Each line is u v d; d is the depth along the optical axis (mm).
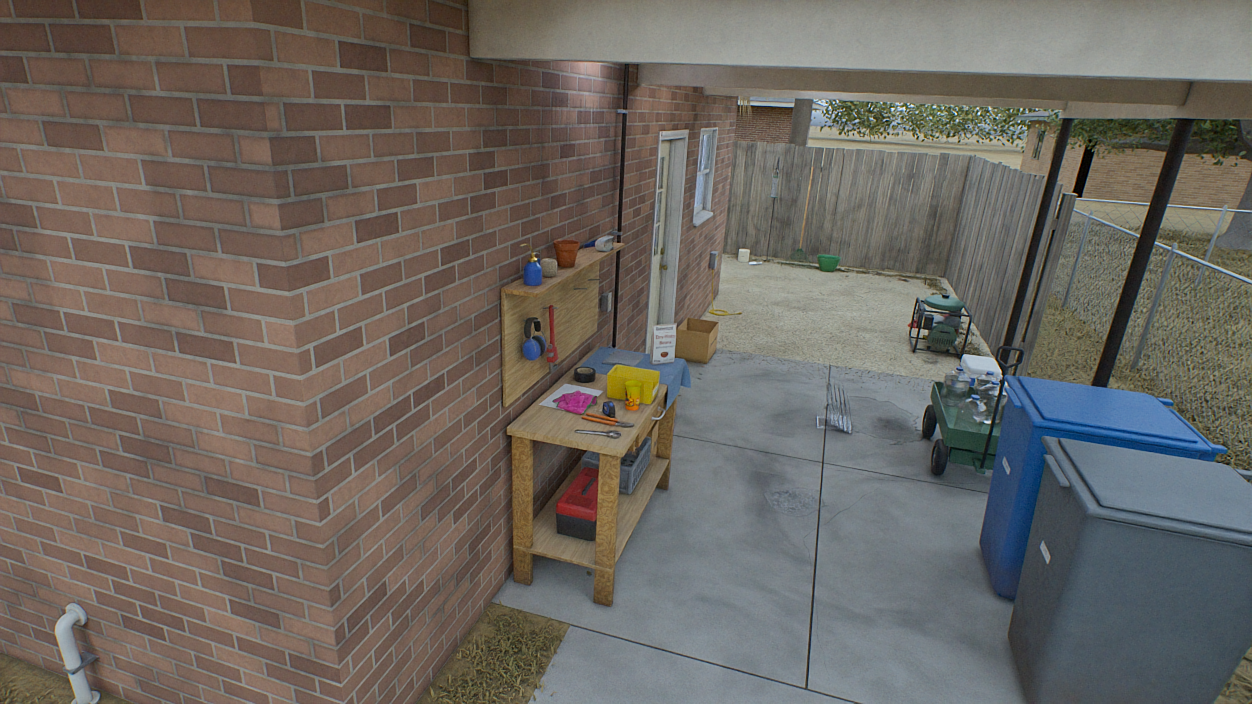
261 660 2237
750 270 10160
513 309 2892
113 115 1673
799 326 7586
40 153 1791
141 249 1793
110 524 2246
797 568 3536
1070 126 5239
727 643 3015
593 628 3063
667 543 3687
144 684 2514
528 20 2205
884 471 4554
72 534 2334
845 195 10310
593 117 3517
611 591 3164
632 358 3876
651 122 4572
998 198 7637
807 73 3835
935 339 6800
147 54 1582
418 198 2149
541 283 2870
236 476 1975
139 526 2201
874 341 7201
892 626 3165
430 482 2489
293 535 1983
